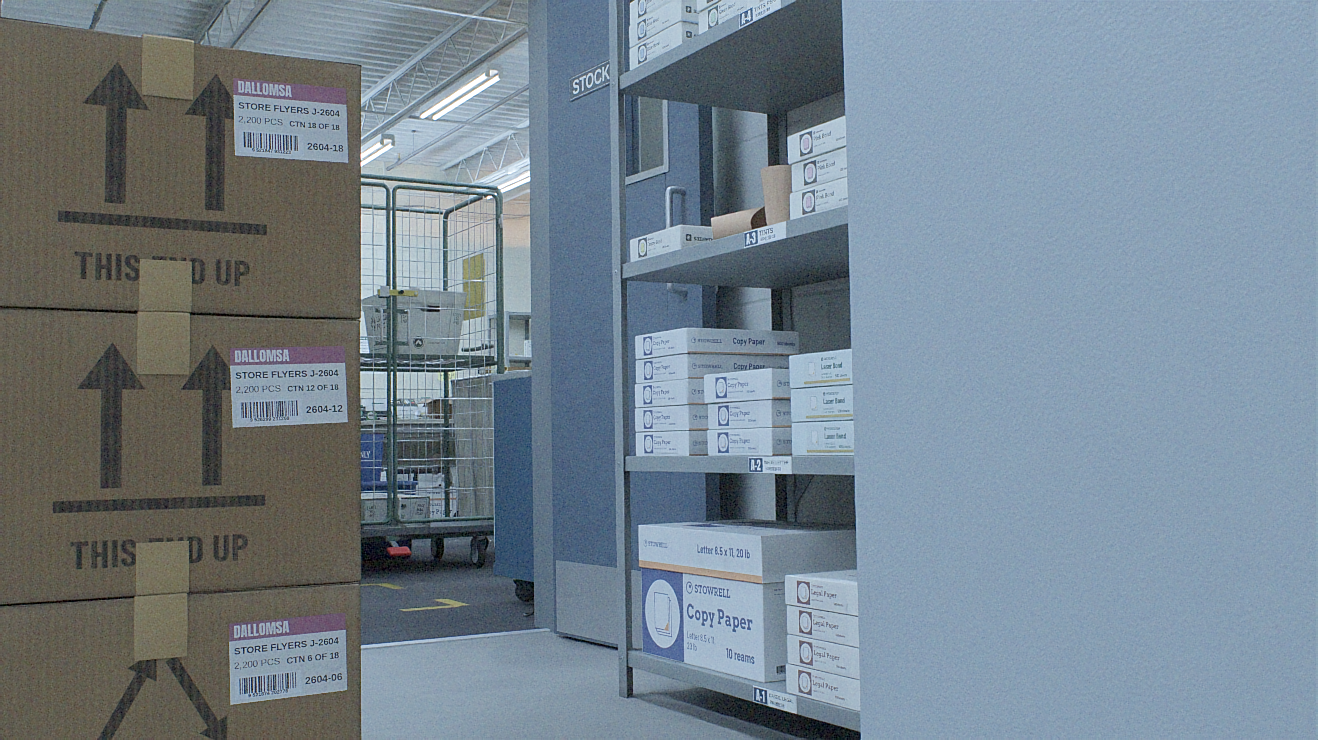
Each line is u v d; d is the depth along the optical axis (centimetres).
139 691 121.1
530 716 261.6
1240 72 32.3
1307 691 30.5
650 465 272.4
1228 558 32.3
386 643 360.0
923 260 41.7
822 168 225.6
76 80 121.3
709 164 318.2
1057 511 36.9
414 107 953.4
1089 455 36.0
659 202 330.3
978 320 39.6
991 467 39.1
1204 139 33.1
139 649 121.2
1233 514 32.2
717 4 255.2
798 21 241.7
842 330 290.8
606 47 353.0
